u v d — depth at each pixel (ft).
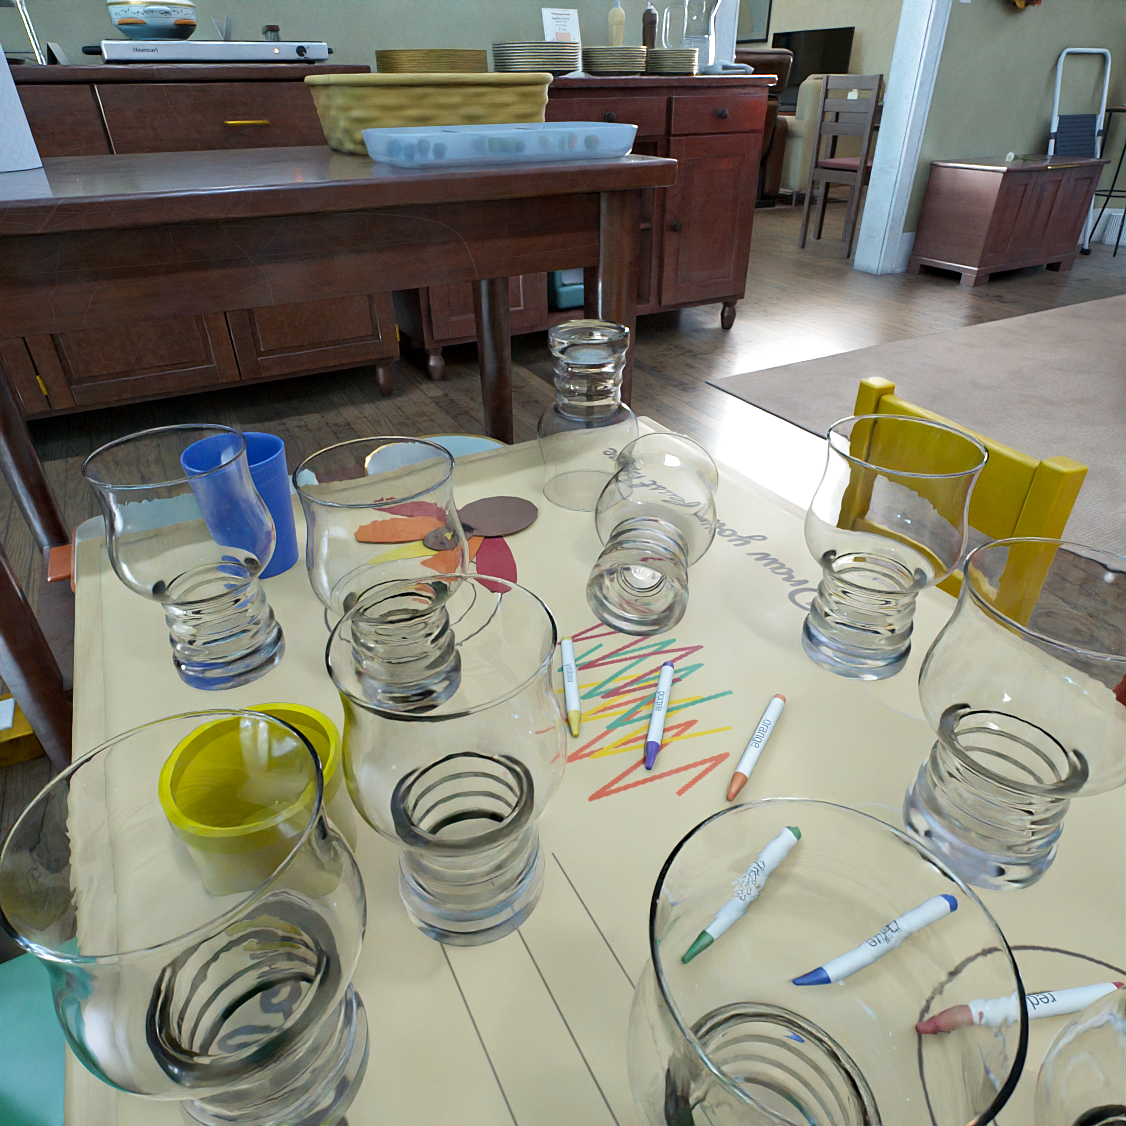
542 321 8.573
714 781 1.385
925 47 10.994
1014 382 8.111
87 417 7.553
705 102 8.184
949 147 12.198
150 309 2.306
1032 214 11.832
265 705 1.231
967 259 11.878
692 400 7.791
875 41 23.441
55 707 2.745
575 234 2.852
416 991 1.069
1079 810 1.322
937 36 10.993
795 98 25.854
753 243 15.299
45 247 2.113
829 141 14.652
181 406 7.787
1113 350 9.033
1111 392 7.827
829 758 1.429
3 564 2.481
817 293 11.656
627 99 7.760
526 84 3.163
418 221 2.559
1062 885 1.199
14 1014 1.777
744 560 2.020
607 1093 0.958
